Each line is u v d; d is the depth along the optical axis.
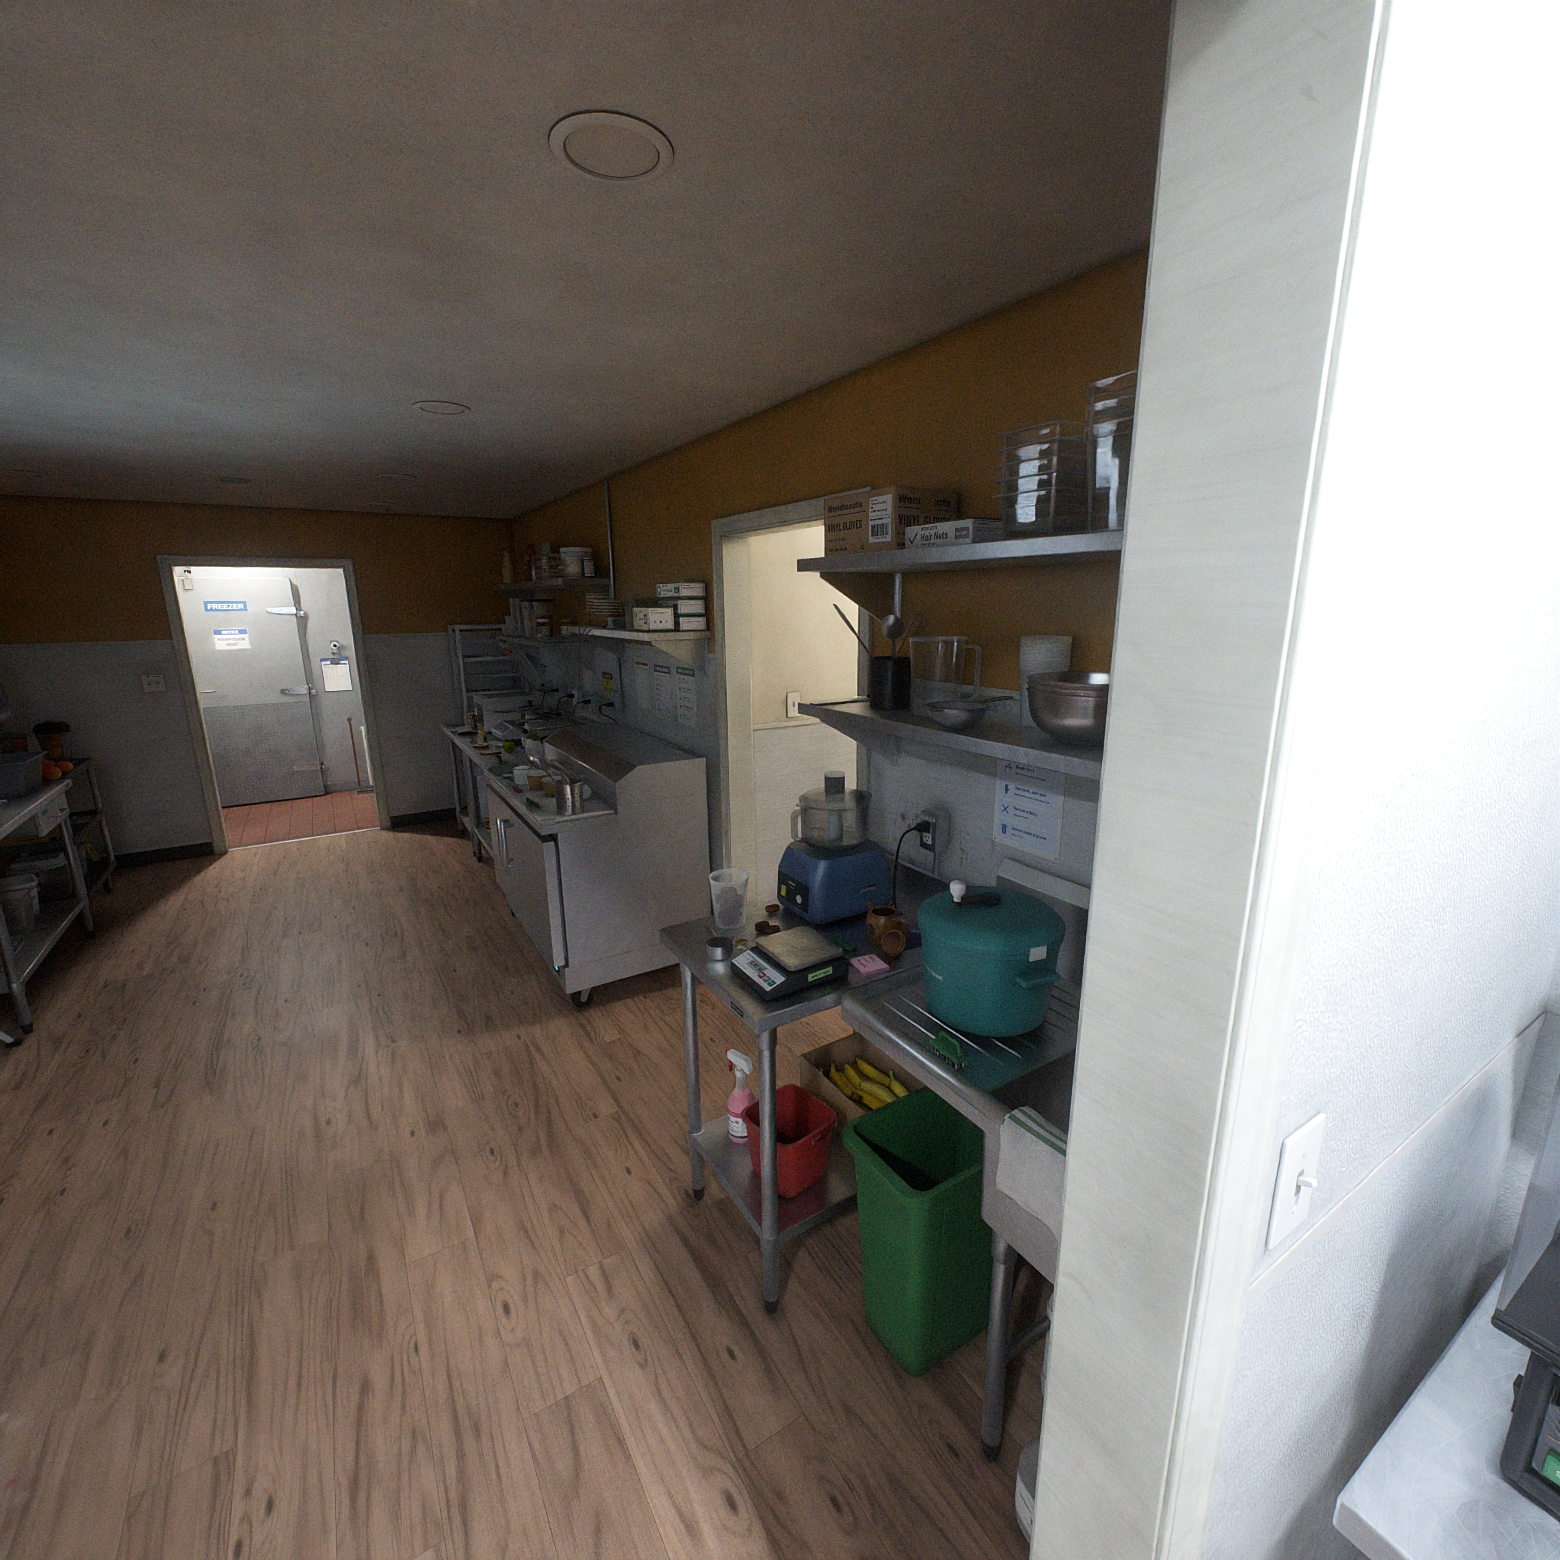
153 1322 1.896
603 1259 2.067
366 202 1.272
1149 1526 0.666
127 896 4.678
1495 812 0.790
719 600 3.151
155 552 4.958
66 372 2.182
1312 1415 0.861
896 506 1.818
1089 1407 0.709
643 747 3.610
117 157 1.139
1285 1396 0.791
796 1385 1.731
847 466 2.323
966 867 2.109
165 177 1.193
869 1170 1.664
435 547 5.833
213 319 1.787
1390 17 0.399
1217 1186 0.573
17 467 3.662
